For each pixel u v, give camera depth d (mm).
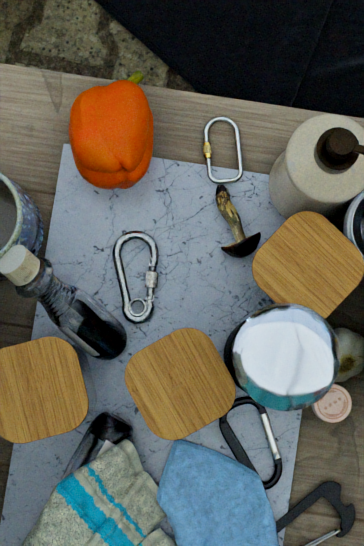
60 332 833
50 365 736
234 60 1668
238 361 634
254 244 810
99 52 1676
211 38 1671
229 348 755
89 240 840
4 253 740
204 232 840
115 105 777
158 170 845
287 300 740
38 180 847
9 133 851
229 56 1669
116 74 1672
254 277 741
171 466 815
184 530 797
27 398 734
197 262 838
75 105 789
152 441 825
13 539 819
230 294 836
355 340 799
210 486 819
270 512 809
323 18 1658
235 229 818
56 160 849
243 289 836
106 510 777
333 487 819
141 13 1676
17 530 819
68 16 1681
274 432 826
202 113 852
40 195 846
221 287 836
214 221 841
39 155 849
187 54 1669
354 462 826
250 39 1671
